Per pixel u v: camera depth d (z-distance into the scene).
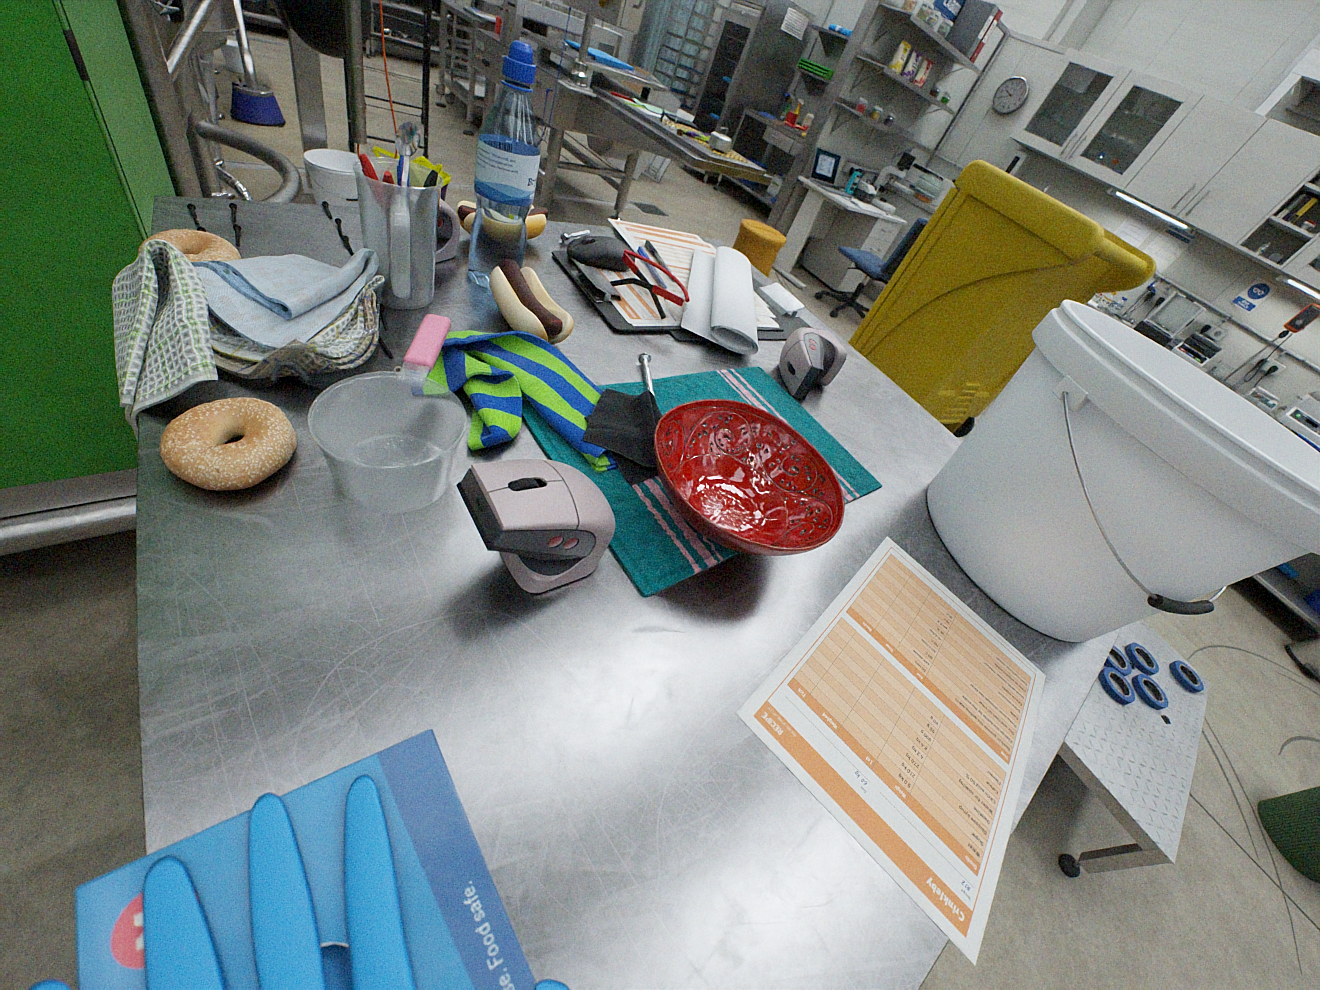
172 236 0.450
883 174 3.864
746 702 0.345
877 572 0.484
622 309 0.674
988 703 0.414
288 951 0.149
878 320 2.509
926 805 0.331
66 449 0.795
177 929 0.143
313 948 0.152
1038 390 0.454
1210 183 2.797
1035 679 0.453
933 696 0.400
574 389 0.494
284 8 1.247
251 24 4.817
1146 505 0.379
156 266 0.365
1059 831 1.373
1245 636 2.606
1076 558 0.436
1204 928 1.292
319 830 0.177
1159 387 0.348
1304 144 2.460
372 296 0.450
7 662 0.865
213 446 0.314
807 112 5.186
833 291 4.287
